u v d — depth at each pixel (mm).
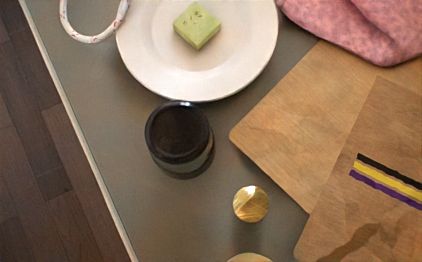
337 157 686
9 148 1481
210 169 695
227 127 707
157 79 700
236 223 679
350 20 717
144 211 686
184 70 713
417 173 678
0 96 1515
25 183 1459
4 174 1466
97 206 1439
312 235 665
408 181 676
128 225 683
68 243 1420
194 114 614
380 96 699
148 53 713
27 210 1443
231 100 714
